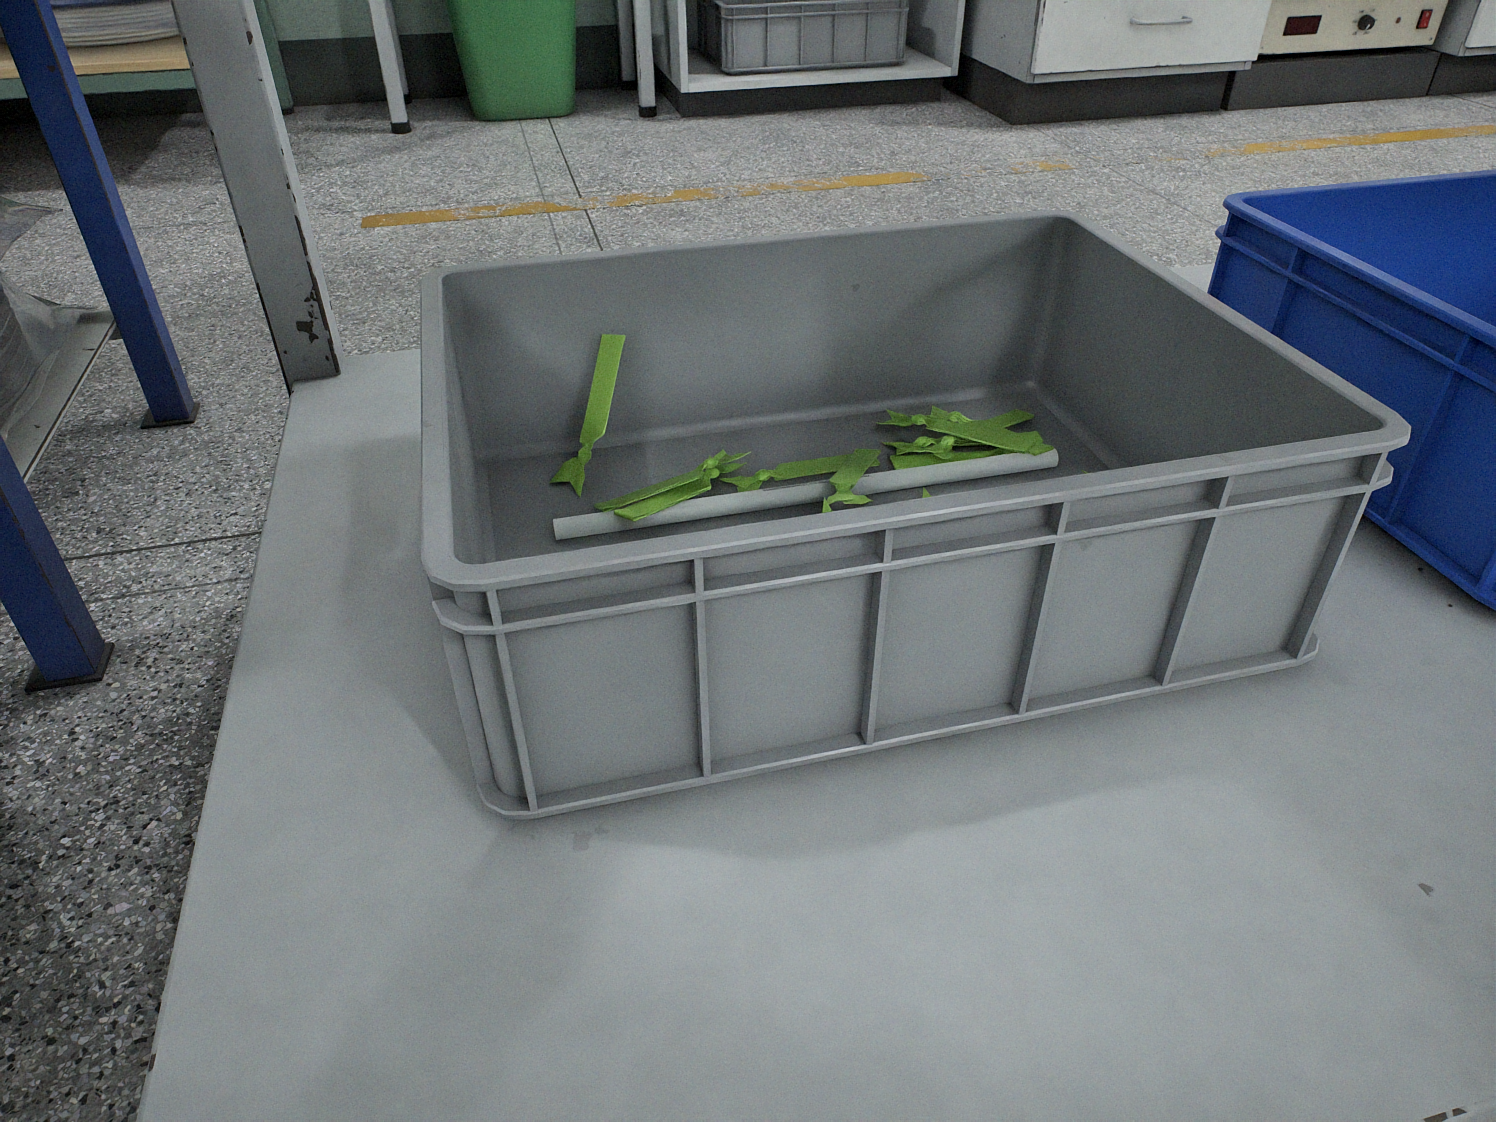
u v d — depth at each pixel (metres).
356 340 1.275
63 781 0.704
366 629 0.524
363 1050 0.348
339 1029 0.354
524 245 1.543
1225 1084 0.338
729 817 0.427
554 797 0.419
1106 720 0.471
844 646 0.414
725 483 0.613
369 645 0.514
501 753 0.404
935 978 0.368
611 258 0.585
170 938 0.607
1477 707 0.477
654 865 0.408
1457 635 0.518
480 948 0.379
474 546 0.483
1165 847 0.414
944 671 0.438
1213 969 0.371
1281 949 0.377
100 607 0.856
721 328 0.628
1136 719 0.471
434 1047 0.349
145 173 1.846
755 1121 0.329
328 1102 0.334
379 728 0.468
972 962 0.373
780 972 0.370
